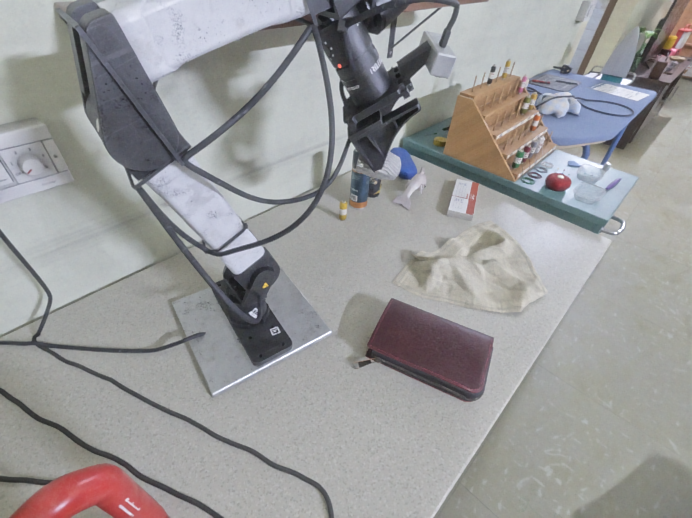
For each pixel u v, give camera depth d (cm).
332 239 81.3
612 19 265.4
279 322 60.7
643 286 182.0
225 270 57.9
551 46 175.9
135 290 67.5
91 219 61.4
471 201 92.4
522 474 114.8
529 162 103.5
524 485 112.5
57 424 48.4
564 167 106.4
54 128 51.6
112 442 47.6
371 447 48.4
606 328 160.8
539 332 64.1
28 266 53.0
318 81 82.1
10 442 47.0
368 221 87.1
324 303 67.1
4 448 46.5
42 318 57.9
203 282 69.8
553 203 93.4
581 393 136.7
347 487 44.8
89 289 67.4
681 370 146.1
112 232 65.2
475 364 54.6
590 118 132.7
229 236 47.2
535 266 77.3
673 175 275.3
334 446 48.3
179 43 31.7
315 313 63.8
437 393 54.6
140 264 72.5
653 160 293.9
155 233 71.5
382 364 57.8
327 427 50.2
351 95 47.3
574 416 129.8
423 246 80.8
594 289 179.0
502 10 125.3
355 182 85.9
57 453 46.3
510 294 69.5
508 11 128.6
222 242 47.1
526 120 108.6
